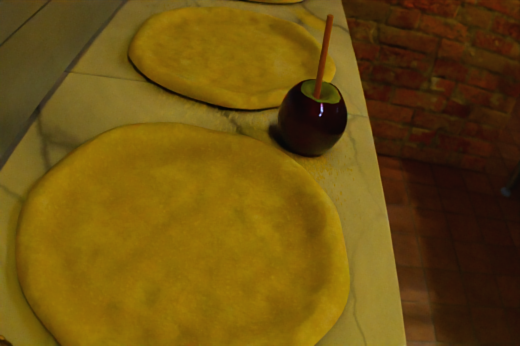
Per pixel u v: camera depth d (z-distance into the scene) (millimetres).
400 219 1799
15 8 386
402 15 1677
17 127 445
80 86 564
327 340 354
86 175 439
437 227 1794
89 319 324
